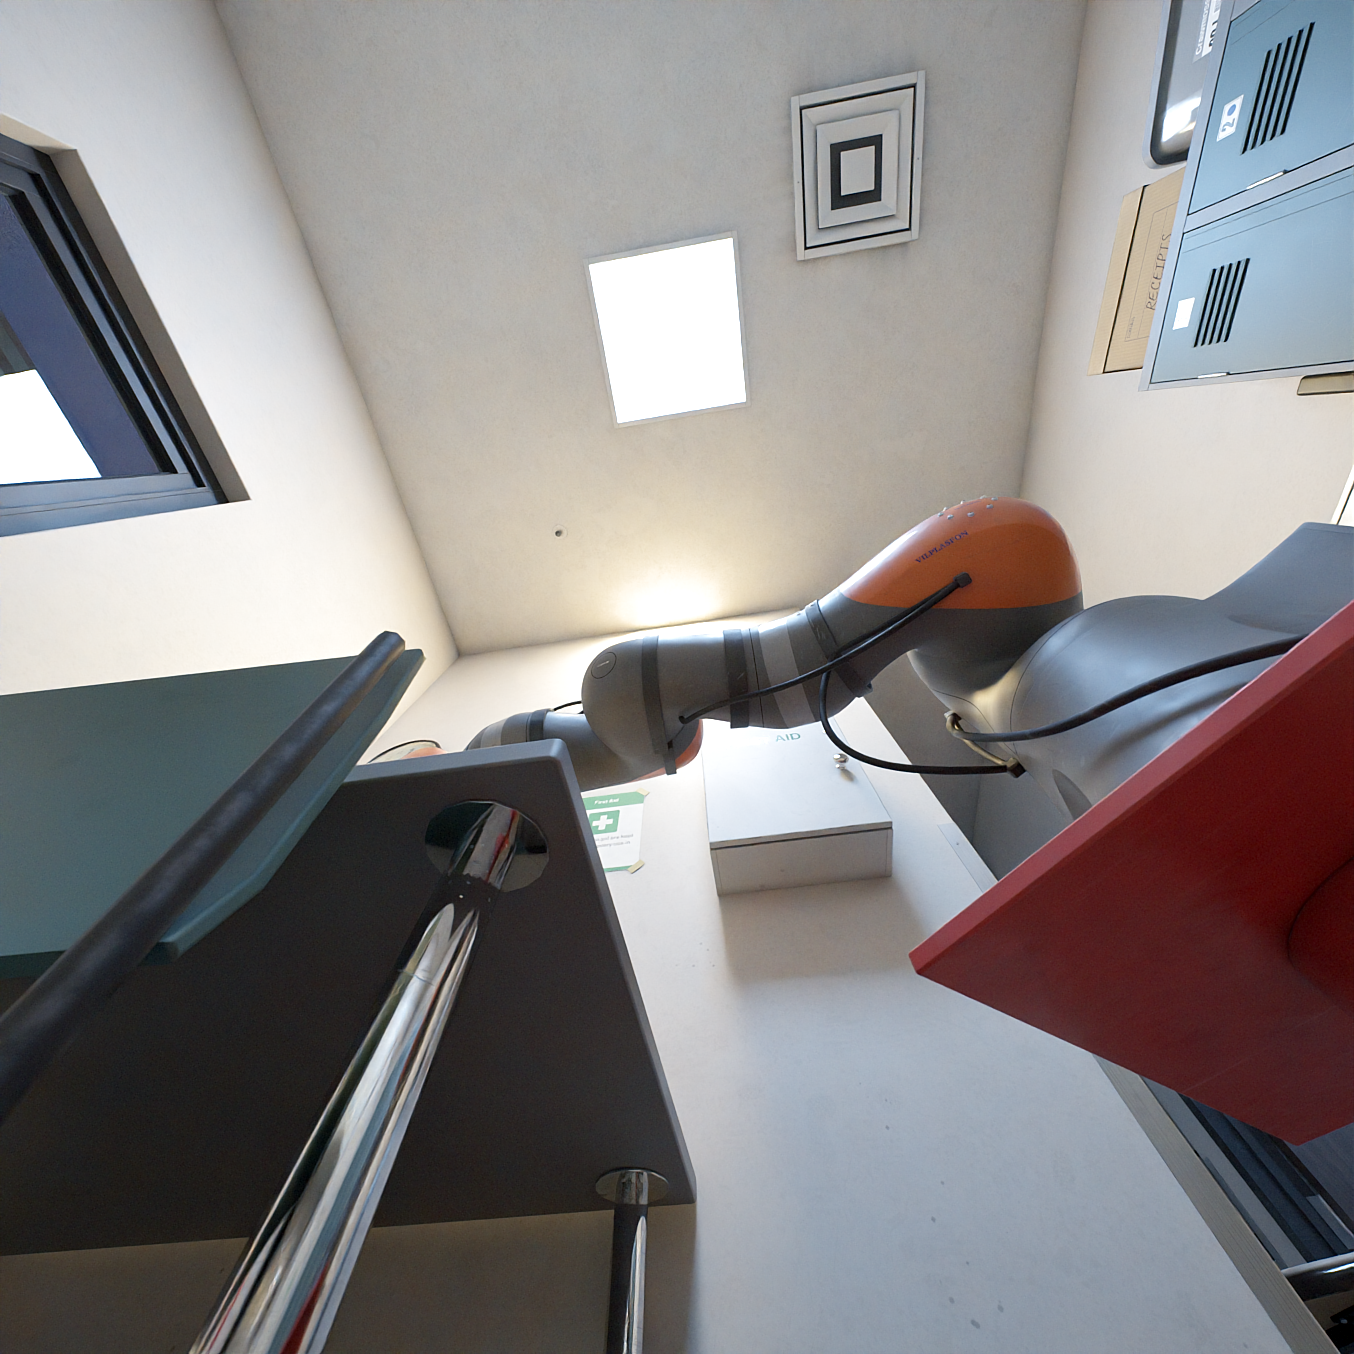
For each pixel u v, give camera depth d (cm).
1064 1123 65.1
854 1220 60.1
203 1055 48.2
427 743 178.5
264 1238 17.5
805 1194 62.8
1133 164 158.3
